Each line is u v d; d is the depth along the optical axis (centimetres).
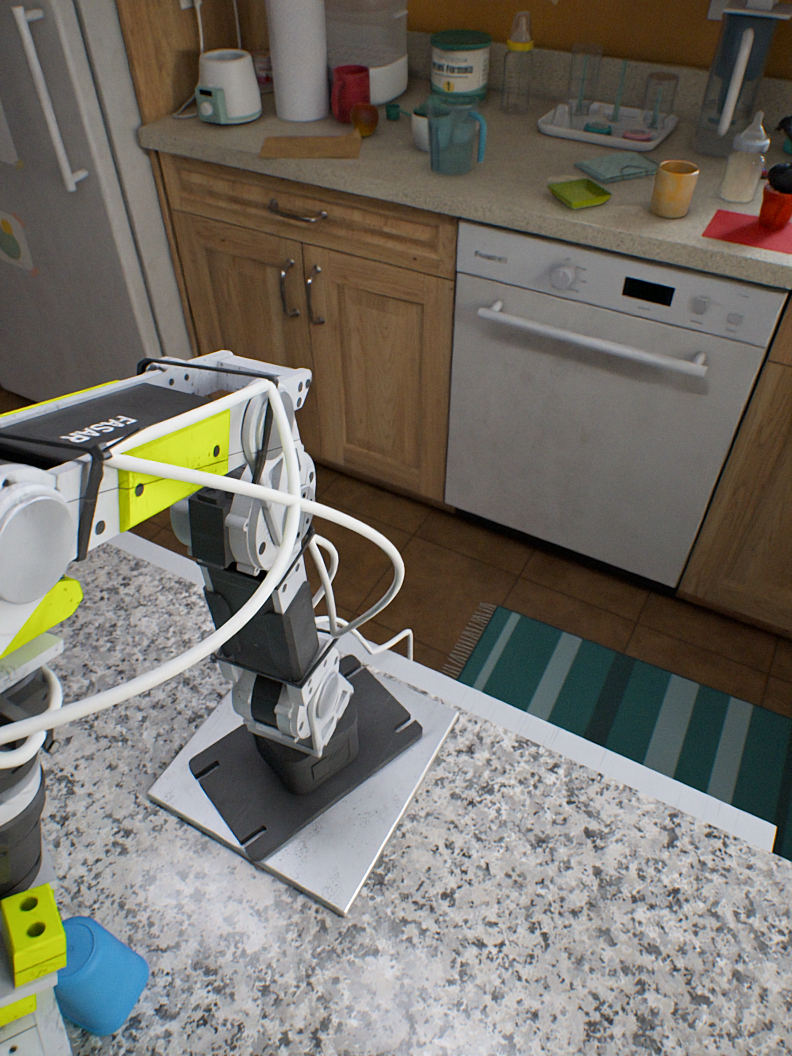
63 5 148.2
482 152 143.6
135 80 166.7
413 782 77.1
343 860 71.7
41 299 208.7
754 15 139.6
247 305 192.7
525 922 68.9
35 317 215.6
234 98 166.8
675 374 145.5
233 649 61.3
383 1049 62.2
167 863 72.8
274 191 167.7
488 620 187.0
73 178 167.3
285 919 69.2
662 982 65.4
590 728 165.3
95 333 206.1
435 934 68.2
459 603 190.8
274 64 167.4
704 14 159.5
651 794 77.6
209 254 189.0
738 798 153.9
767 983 65.3
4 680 30.4
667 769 158.5
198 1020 63.7
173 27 169.6
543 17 174.5
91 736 82.4
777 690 172.2
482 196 142.2
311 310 177.1
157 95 172.0
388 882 71.4
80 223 181.6
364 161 155.2
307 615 58.5
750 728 165.0
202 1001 64.7
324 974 66.0
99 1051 62.2
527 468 178.5
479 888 71.0
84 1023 61.9
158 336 203.2
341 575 197.7
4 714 29.7
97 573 99.1
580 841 74.0
